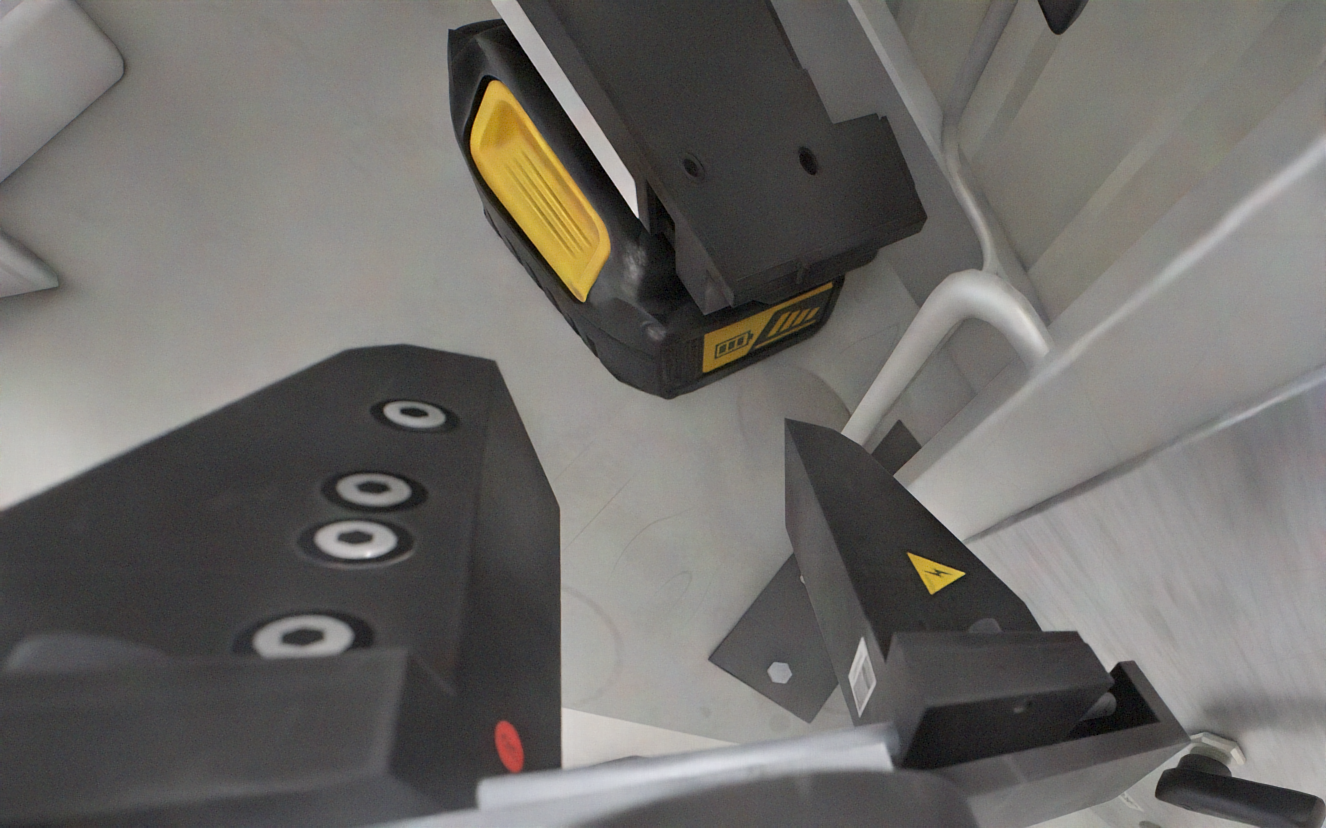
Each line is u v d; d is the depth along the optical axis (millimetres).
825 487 82
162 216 127
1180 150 166
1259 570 81
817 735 59
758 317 183
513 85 121
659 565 203
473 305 161
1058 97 170
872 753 55
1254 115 151
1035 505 100
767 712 239
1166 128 163
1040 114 176
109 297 124
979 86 178
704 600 215
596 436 185
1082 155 180
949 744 65
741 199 126
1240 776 156
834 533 76
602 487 188
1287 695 107
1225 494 72
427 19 146
